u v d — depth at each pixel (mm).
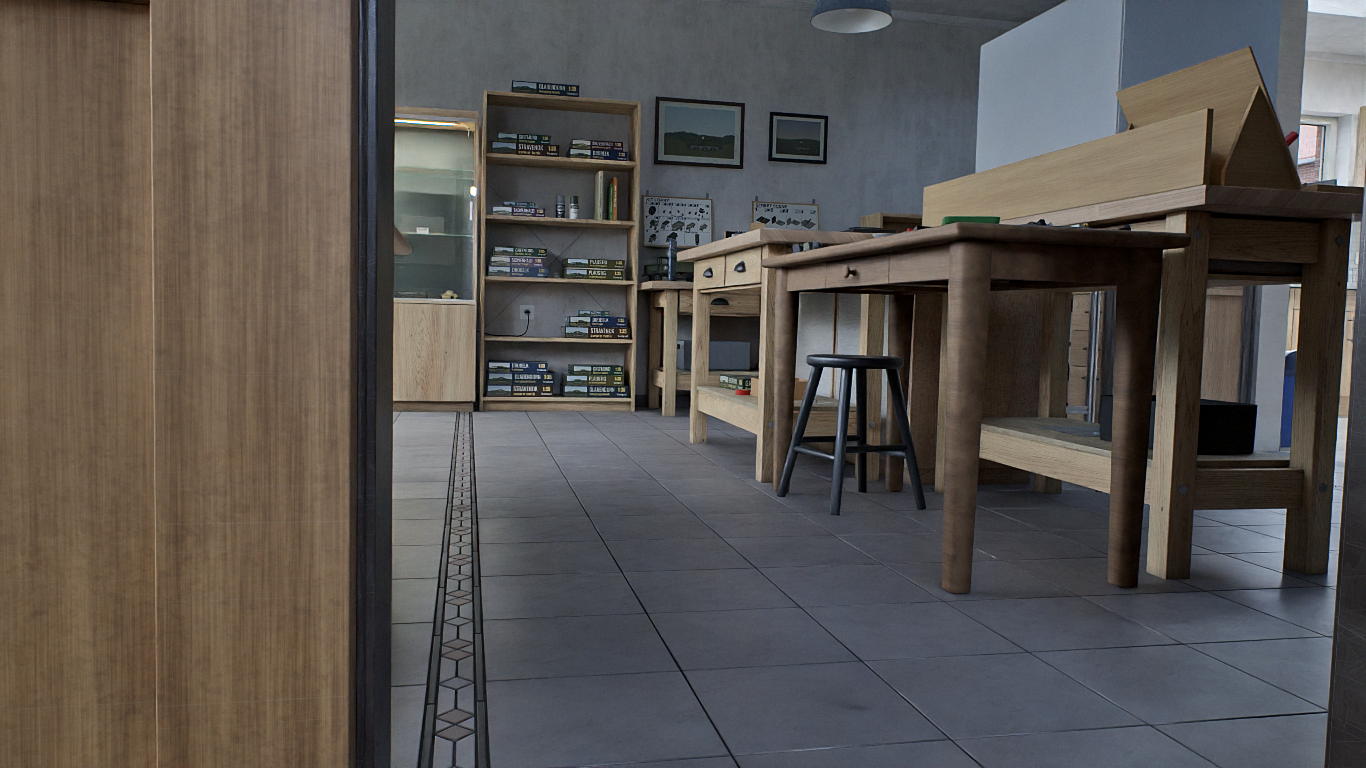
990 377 3391
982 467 3407
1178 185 2088
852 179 6312
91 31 563
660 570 2139
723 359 5721
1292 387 4754
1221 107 2148
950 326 2002
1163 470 2178
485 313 5873
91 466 579
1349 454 1022
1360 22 6279
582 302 5993
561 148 5904
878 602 1935
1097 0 3331
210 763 595
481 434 4497
